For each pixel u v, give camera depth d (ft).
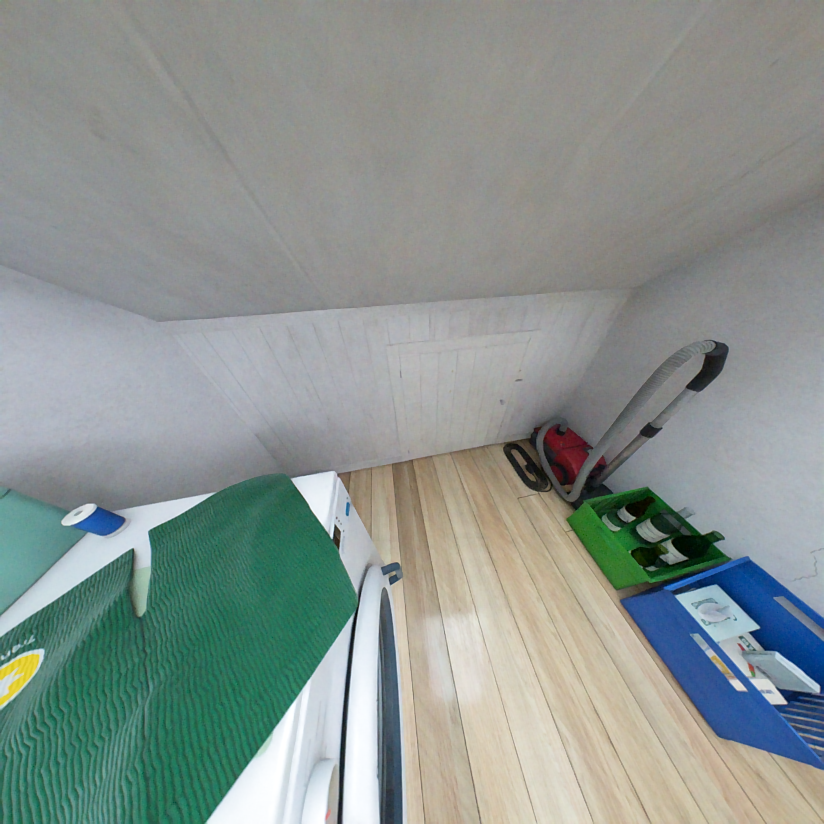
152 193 1.003
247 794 0.483
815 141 1.223
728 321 2.211
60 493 1.357
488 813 1.658
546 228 1.597
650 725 1.942
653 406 2.955
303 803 0.551
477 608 2.606
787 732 1.488
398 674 1.732
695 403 2.539
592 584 2.759
